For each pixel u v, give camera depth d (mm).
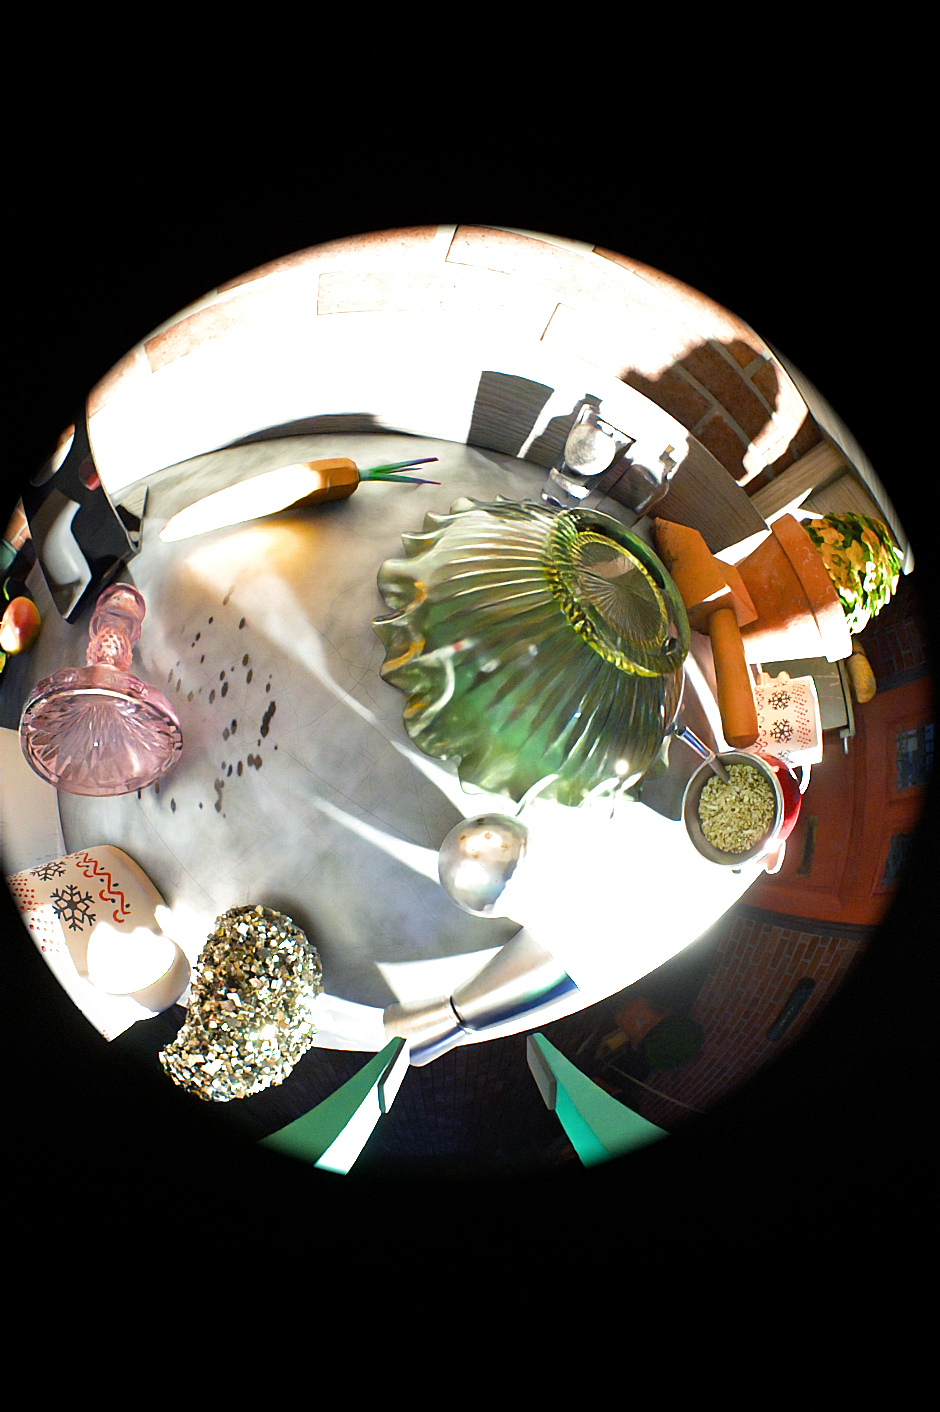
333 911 93
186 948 62
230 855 87
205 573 107
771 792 89
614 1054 641
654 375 85
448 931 102
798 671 249
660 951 123
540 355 82
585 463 127
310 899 92
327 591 123
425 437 170
